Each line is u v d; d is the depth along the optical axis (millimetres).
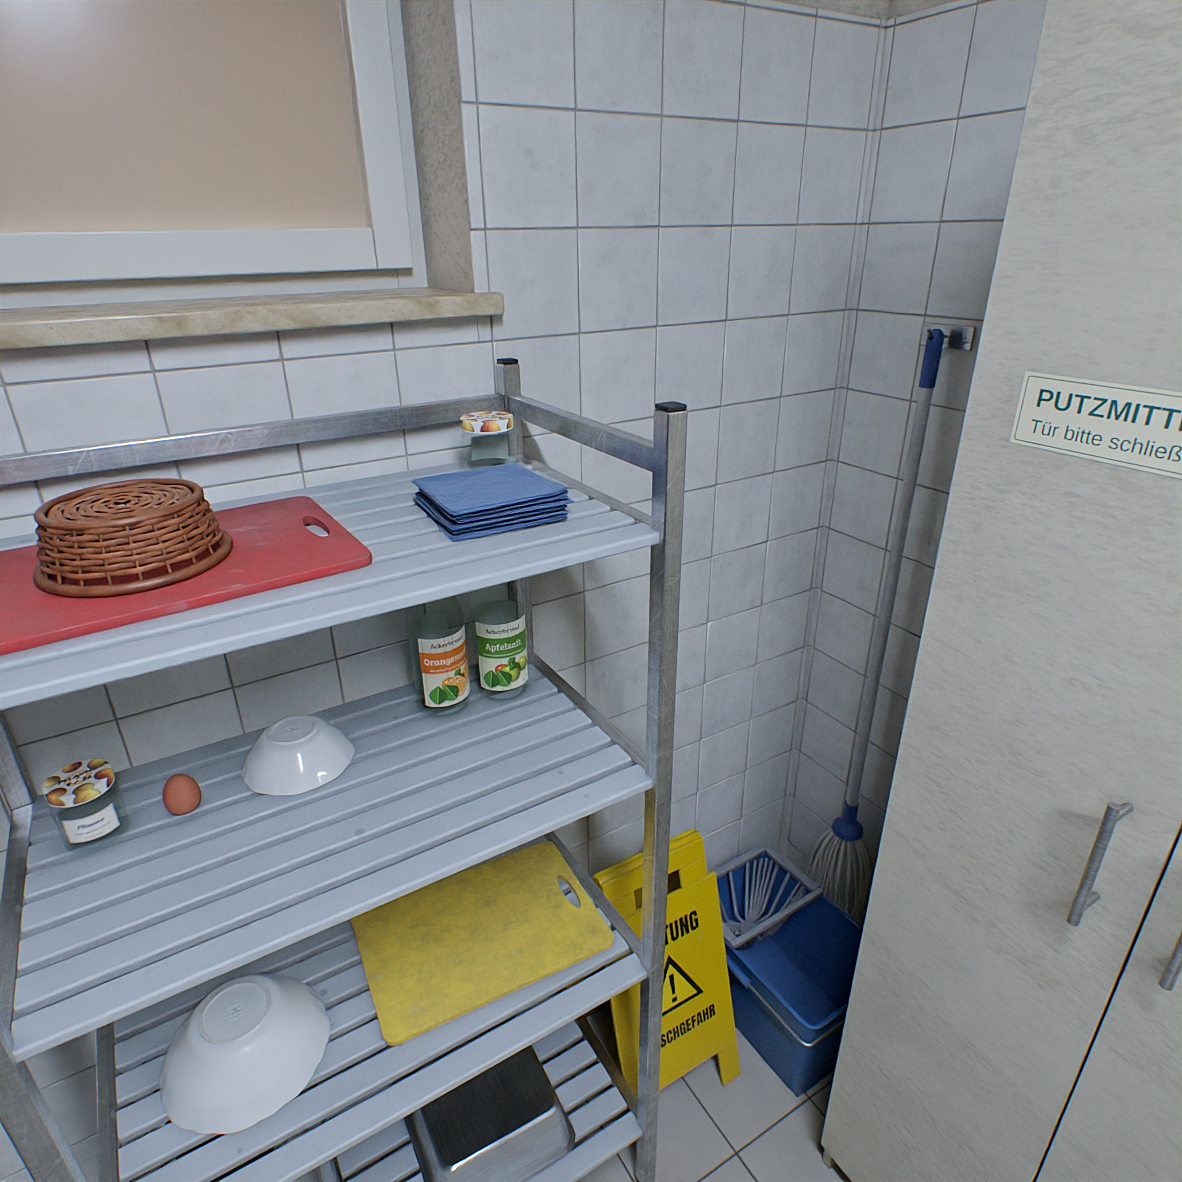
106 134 978
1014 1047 1002
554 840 1449
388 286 1222
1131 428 716
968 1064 1079
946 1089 1128
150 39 967
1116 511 744
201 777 1048
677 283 1271
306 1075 1041
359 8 1044
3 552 824
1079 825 853
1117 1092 889
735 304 1348
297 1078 1030
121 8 943
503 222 1084
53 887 875
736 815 1924
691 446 1413
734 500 1521
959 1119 1119
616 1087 1438
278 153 1082
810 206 1356
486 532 880
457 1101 1323
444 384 1125
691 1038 1564
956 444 1372
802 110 1275
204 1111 983
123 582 745
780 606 1716
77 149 969
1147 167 659
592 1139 1356
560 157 1093
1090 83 681
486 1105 1316
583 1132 1368
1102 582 771
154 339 892
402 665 1260
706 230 1263
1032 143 733
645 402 1324
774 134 1264
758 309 1379
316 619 696
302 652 1161
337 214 1149
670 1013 1528
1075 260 724
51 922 833
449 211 1113
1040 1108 989
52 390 884
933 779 1015
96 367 898
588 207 1142
